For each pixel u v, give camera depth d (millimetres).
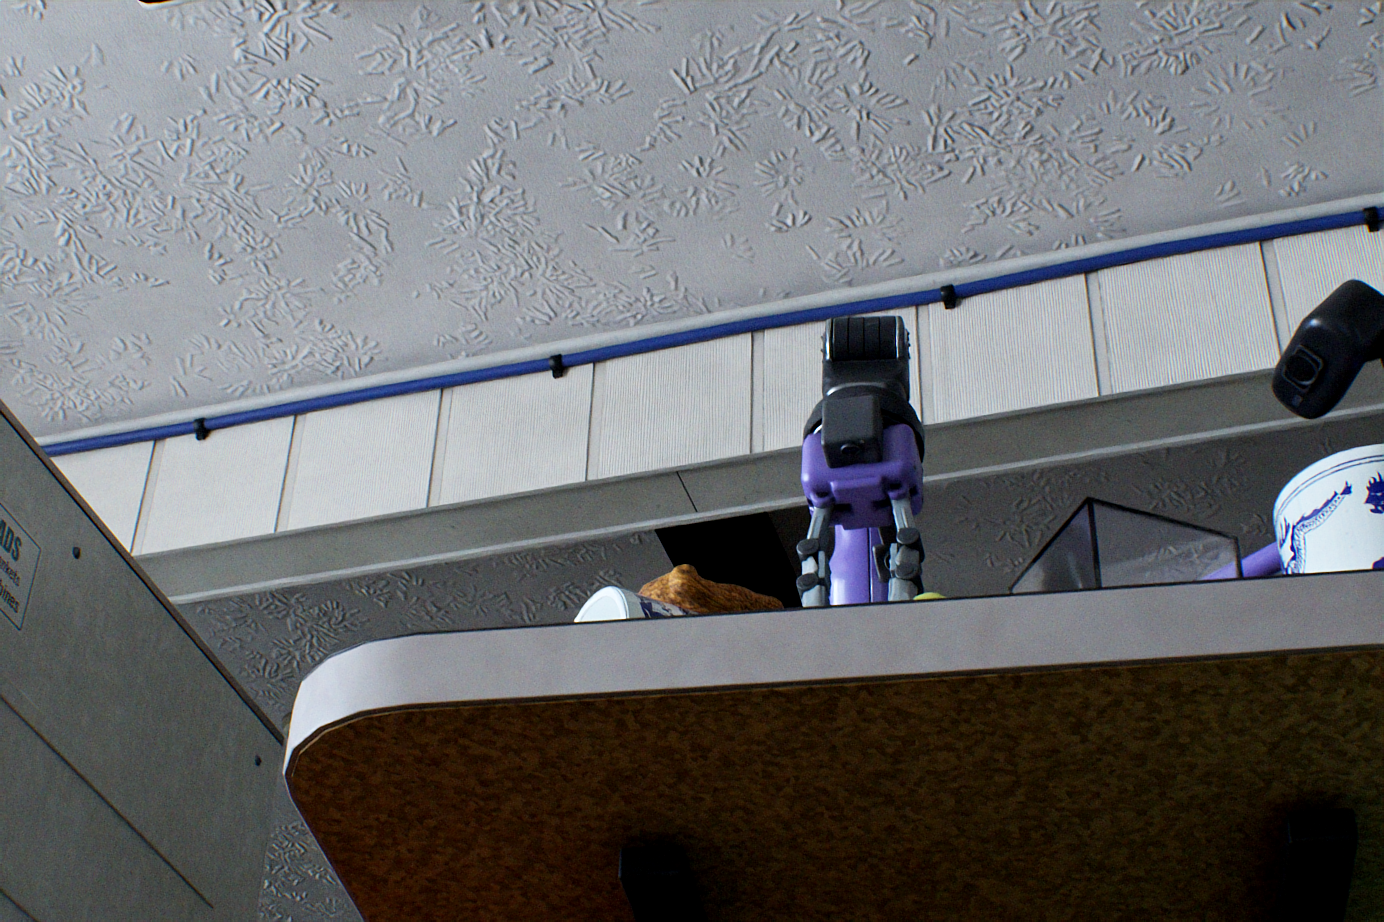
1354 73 3636
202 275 4103
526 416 4153
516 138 3810
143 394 4379
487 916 1108
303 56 3676
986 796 1001
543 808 1021
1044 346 3887
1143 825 1018
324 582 5026
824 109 3737
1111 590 935
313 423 4310
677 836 1038
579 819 1028
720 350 4109
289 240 4023
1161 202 3884
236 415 4351
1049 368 3854
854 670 930
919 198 3895
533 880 1077
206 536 4209
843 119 3754
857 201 3906
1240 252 3886
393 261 4059
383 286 4113
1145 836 1026
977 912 1090
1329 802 998
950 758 976
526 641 966
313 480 4216
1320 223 3843
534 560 4935
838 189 3884
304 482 4219
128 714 2177
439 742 978
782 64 3662
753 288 4089
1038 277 3964
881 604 949
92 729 2107
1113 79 3665
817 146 3805
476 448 4141
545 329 4194
